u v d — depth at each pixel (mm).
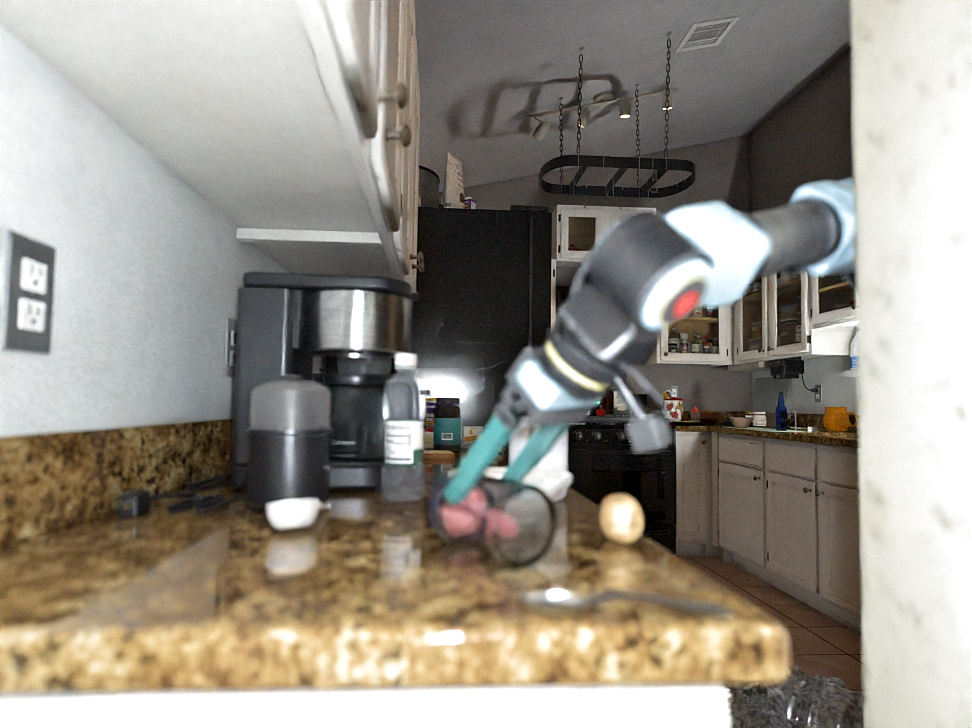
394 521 705
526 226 2194
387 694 369
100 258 738
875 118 458
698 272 427
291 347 931
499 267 2179
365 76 657
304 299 962
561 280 4891
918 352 409
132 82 665
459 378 2148
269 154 855
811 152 4208
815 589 3085
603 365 471
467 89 3324
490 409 2149
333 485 916
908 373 418
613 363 472
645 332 463
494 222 2187
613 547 595
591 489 4132
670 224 446
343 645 368
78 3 533
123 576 472
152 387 878
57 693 359
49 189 639
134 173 815
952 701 375
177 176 945
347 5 536
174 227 940
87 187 708
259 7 534
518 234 2190
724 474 4097
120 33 576
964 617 366
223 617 387
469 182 4782
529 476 790
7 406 584
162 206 898
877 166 455
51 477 621
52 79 641
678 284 422
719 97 4160
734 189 5028
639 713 378
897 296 431
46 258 629
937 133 395
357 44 596
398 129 1190
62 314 666
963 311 371
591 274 465
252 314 920
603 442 4160
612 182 3453
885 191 446
